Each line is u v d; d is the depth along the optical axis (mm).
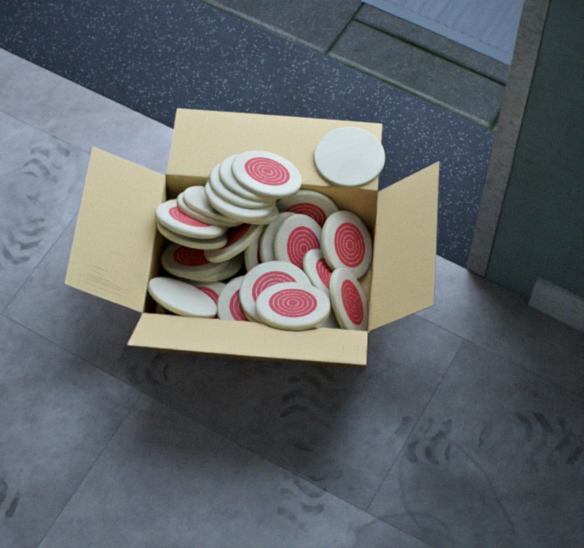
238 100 2114
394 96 2118
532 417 1839
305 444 1820
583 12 1415
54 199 2020
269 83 2131
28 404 1849
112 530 1757
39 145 2071
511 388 1861
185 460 1808
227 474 1798
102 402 1851
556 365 1879
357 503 1777
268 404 1850
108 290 1782
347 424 1835
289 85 2129
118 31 2188
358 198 1916
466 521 1763
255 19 2201
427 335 1904
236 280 1874
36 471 1798
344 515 1768
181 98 2116
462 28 2185
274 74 2141
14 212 2009
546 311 1915
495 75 2142
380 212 1871
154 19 2201
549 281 1867
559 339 1900
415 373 1874
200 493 1784
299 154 1922
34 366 1878
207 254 1885
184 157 1920
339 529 1758
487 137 2079
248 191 1832
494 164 1720
